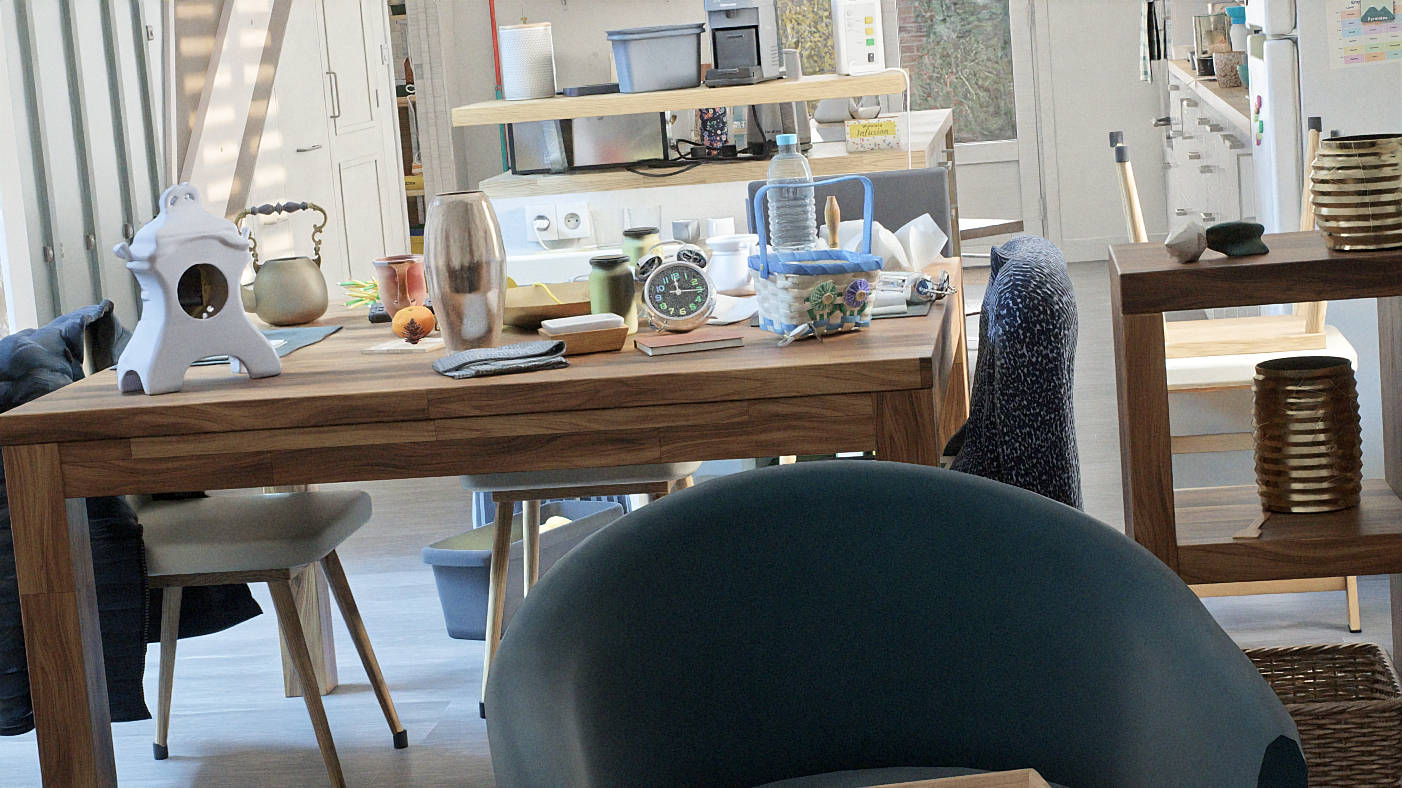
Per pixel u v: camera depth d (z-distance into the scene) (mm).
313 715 4500
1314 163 2988
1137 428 2973
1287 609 5386
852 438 3853
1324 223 2978
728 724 2990
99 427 3975
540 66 6157
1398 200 2934
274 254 9183
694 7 12045
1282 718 2517
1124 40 11848
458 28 12183
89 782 4062
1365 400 5737
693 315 4277
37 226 7120
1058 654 2931
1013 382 4187
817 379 3840
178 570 4460
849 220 5486
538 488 4996
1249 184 6671
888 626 3020
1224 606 5453
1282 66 5653
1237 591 5228
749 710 3002
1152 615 2802
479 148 12254
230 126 8786
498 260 4167
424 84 11902
